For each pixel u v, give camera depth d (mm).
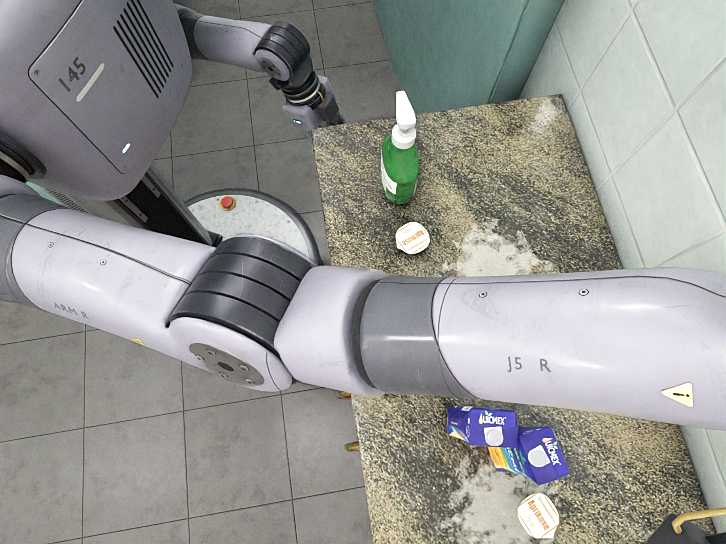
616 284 208
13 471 1396
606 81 664
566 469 454
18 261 344
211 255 337
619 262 690
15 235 348
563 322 210
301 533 1347
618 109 647
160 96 586
